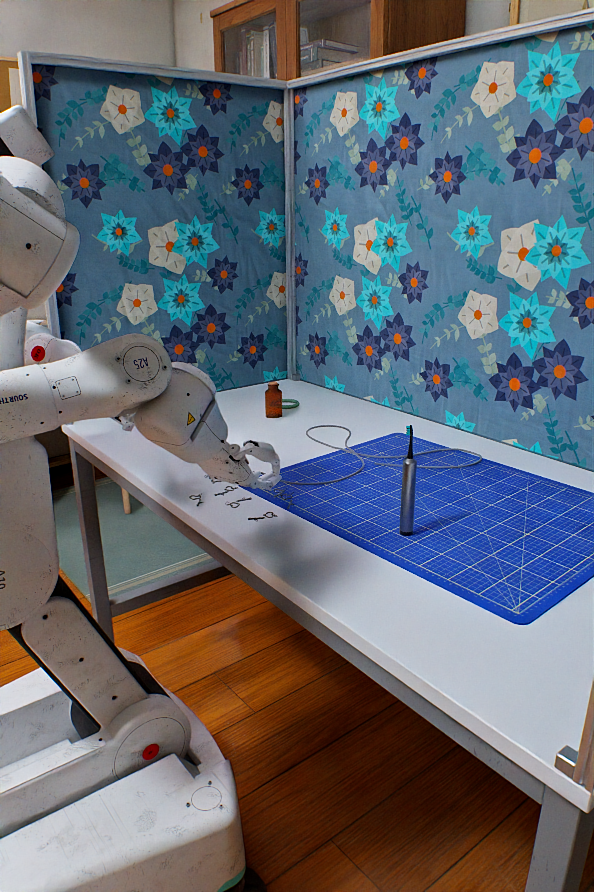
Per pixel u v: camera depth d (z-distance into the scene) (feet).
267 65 7.185
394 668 2.434
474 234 4.473
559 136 3.834
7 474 2.614
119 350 2.570
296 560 3.123
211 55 9.401
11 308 1.989
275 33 6.982
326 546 3.251
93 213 4.943
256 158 5.653
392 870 4.120
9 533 2.681
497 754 2.140
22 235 1.876
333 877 4.080
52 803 3.145
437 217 4.693
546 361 4.239
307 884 4.036
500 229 4.301
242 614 6.881
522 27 3.794
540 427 4.380
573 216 3.878
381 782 4.799
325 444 4.640
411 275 5.010
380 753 5.068
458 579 2.929
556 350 4.165
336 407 5.543
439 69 4.398
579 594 2.812
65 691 3.208
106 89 4.752
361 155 5.154
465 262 4.584
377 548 3.209
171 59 10.115
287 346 6.380
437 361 4.986
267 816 4.526
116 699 3.360
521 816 4.485
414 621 2.647
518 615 2.658
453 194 4.539
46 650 3.043
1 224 1.833
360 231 5.346
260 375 6.287
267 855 4.234
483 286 4.507
